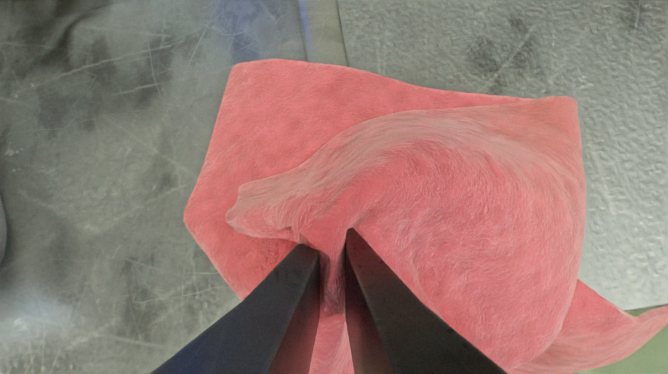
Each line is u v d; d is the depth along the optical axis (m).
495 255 0.154
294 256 0.107
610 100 0.207
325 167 0.179
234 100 0.222
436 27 0.227
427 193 0.131
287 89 0.213
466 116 0.198
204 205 0.205
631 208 0.192
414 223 0.135
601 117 0.205
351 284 0.106
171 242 0.211
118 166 0.226
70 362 0.201
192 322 0.200
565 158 0.185
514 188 0.153
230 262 0.191
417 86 0.215
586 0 0.222
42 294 0.211
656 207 0.191
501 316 0.168
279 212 0.126
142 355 0.198
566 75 0.212
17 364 0.203
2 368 0.204
